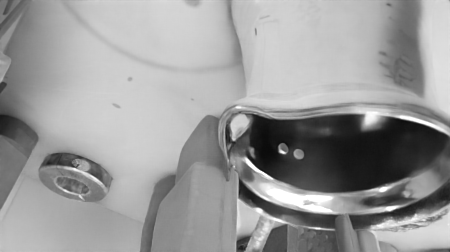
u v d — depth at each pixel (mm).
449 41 160
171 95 214
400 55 92
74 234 345
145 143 258
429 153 107
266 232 138
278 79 96
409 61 92
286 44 102
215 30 173
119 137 256
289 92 91
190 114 226
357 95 76
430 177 108
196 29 174
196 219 93
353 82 84
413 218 112
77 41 190
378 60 89
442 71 174
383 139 133
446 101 189
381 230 310
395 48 93
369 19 96
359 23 96
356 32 94
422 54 99
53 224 337
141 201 335
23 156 259
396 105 74
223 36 175
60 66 206
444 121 75
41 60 204
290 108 79
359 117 150
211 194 100
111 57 196
